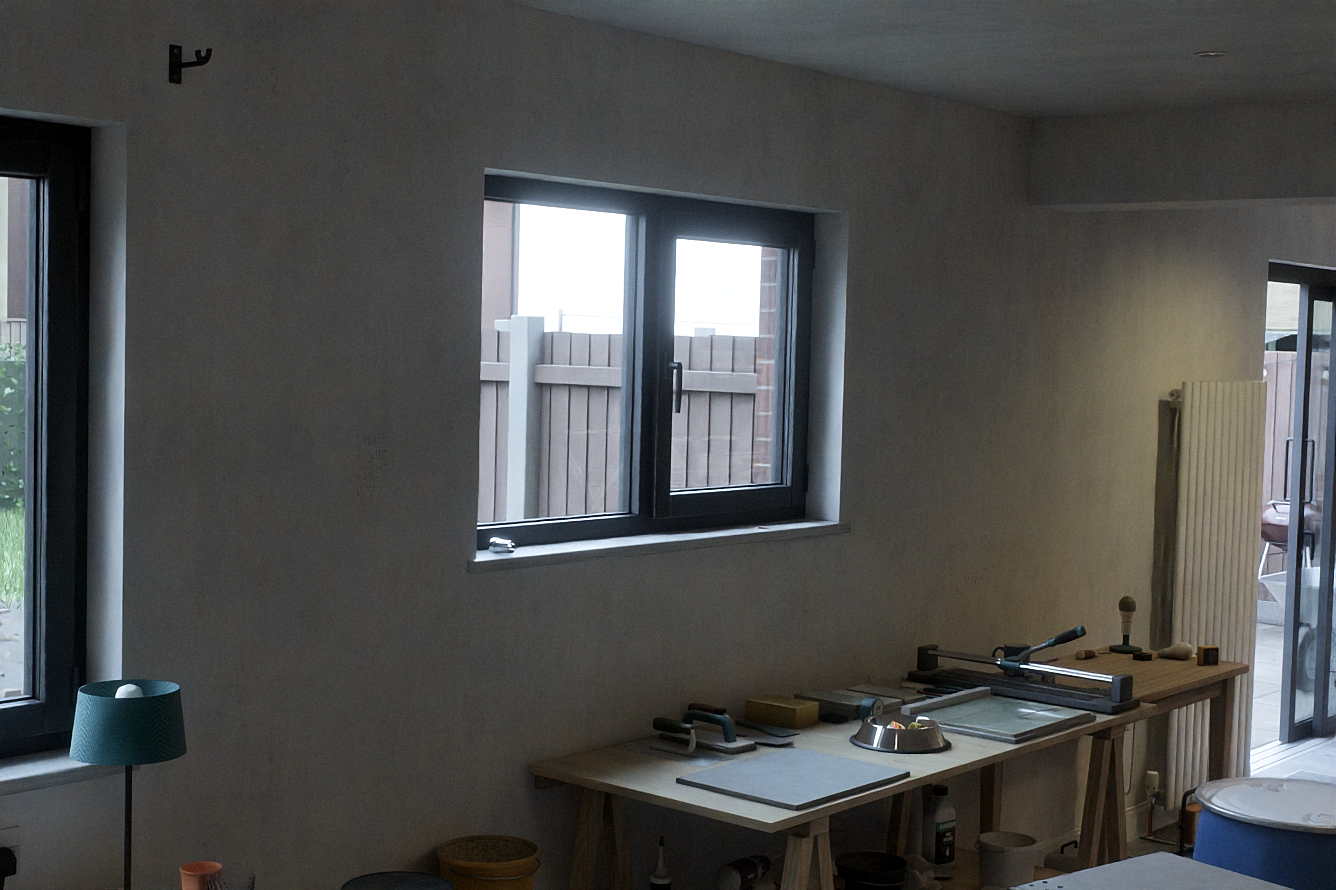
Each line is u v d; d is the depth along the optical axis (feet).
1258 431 23.271
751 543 15.738
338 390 12.180
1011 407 19.010
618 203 14.751
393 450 12.578
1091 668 19.118
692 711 14.535
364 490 12.401
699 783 13.020
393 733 12.725
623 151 14.203
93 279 11.122
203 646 11.471
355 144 12.172
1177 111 17.939
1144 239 21.128
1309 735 27.934
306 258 11.915
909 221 17.340
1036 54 14.878
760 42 14.650
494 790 13.517
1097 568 20.695
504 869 12.547
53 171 10.829
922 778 13.567
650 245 15.080
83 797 10.877
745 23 13.793
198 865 10.467
